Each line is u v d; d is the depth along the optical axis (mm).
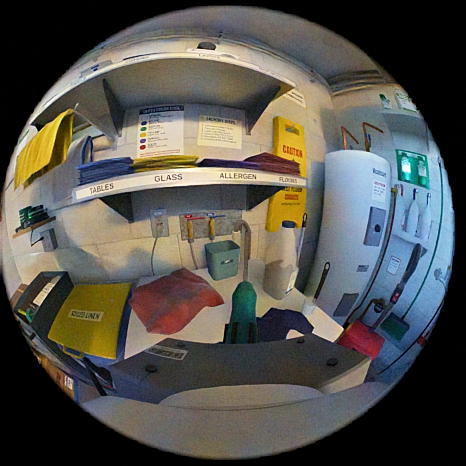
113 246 497
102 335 234
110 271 516
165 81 244
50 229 300
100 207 432
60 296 276
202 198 584
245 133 553
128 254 533
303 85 532
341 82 387
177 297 410
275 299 428
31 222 152
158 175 242
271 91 329
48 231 281
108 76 102
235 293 150
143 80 202
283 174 337
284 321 318
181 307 365
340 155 499
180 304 376
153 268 594
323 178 809
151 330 268
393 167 397
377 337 235
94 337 212
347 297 576
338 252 616
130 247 530
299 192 690
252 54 360
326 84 512
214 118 486
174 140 468
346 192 526
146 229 537
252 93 360
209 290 437
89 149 297
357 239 516
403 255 404
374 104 275
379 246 466
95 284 465
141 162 237
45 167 112
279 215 688
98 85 112
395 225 406
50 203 288
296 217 738
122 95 232
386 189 366
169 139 459
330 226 666
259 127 563
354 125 576
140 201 496
